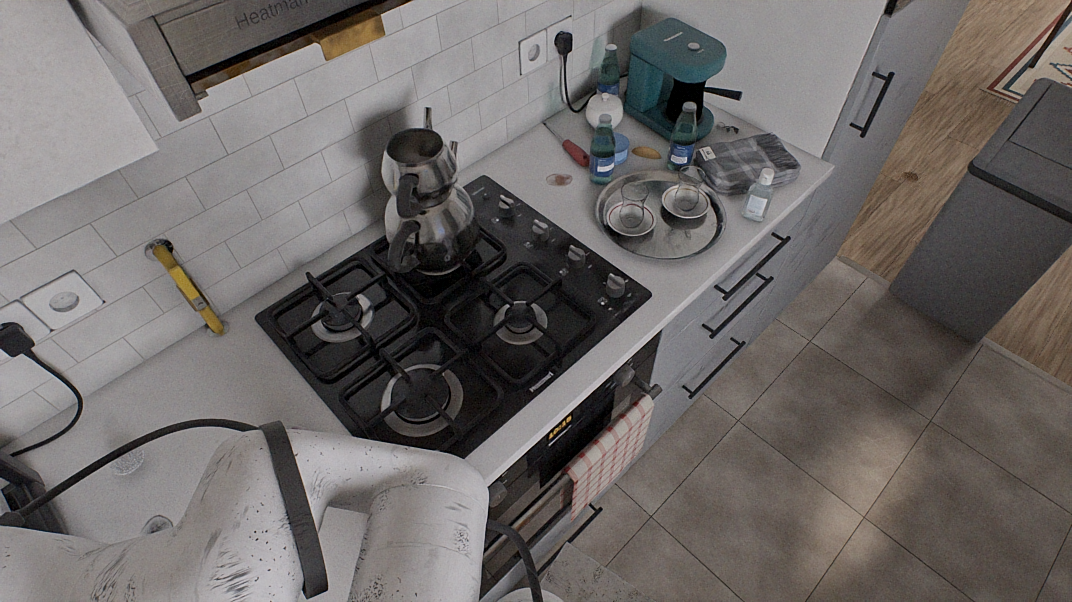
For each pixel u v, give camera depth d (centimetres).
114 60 81.3
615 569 172.4
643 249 126.1
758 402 204.8
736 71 147.6
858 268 240.9
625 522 180.6
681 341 140.4
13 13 47.0
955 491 184.8
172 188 96.8
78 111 53.9
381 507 41.3
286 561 36.7
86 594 36.2
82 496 95.3
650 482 188.1
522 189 138.7
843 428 198.4
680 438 197.1
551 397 105.3
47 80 51.0
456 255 115.6
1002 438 195.3
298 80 101.7
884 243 249.4
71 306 95.9
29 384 98.0
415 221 109.9
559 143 148.9
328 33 49.4
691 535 177.9
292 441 40.7
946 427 198.0
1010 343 218.0
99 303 98.3
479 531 42.1
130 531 91.8
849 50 125.1
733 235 128.8
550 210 134.3
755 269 136.1
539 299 118.0
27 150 52.8
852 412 201.9
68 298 95.4
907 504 182.6
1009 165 177.1
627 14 154.3
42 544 40.6
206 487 38.1
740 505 183.2
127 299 101.9
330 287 120.6
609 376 117.1
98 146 56.6
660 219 131.5
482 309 116.7
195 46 43.3
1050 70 327.0
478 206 134.5
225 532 35.4
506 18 126.5
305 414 103.8
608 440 120.1
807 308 229.1
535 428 101.7
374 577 37.3
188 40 42.8
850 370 212.0
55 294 92.5
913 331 221.9
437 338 112.6
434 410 100.6
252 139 101.8
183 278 100.0
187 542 35.1
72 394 104.4
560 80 150.3
